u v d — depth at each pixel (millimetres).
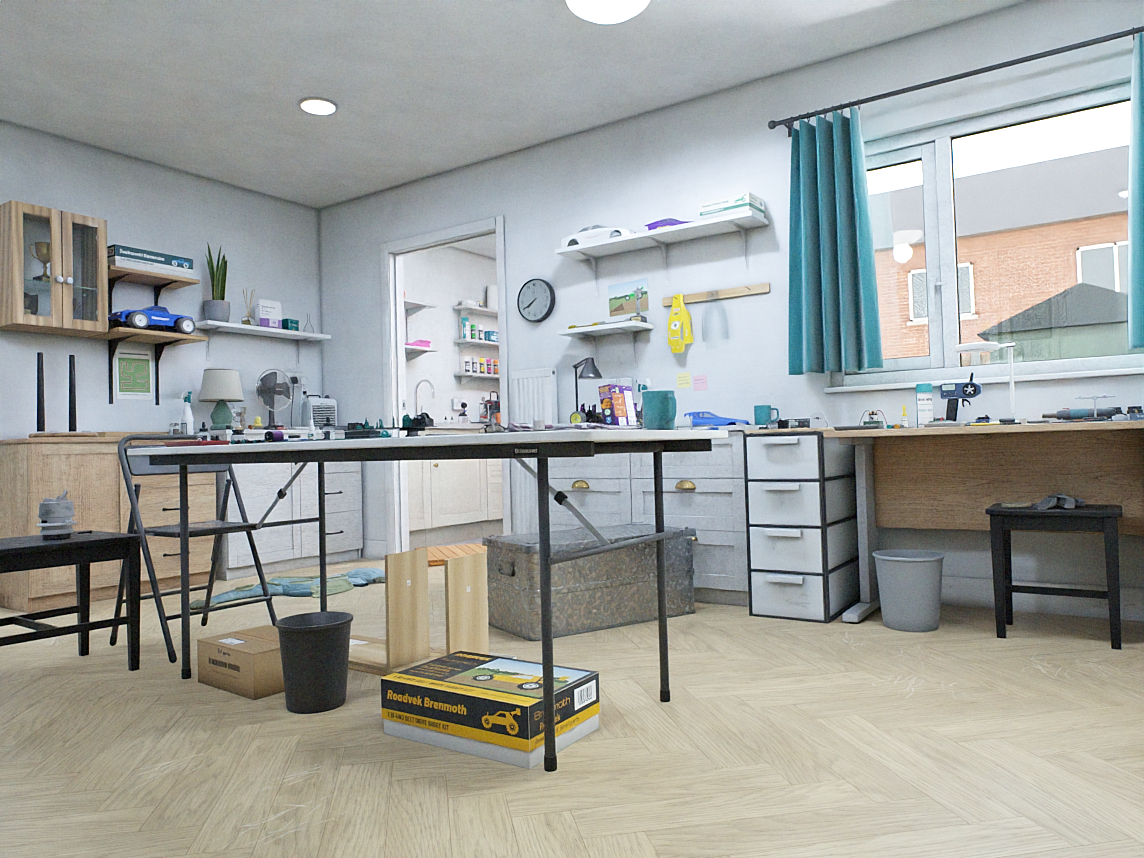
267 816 1560
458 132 4371
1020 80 3216
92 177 4410
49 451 3810
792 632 2939
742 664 2534
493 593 3174
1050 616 3081
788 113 3754
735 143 3902
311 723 2091
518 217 4656
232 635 2549
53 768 1834
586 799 1595
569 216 4453
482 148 4613
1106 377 3046
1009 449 3072
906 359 3520
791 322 3640
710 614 3288
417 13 3173
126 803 1636
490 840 1439
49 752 1935
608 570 3095
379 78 3715
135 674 2616
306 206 5588
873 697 2175
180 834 1495
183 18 3161
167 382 4715
